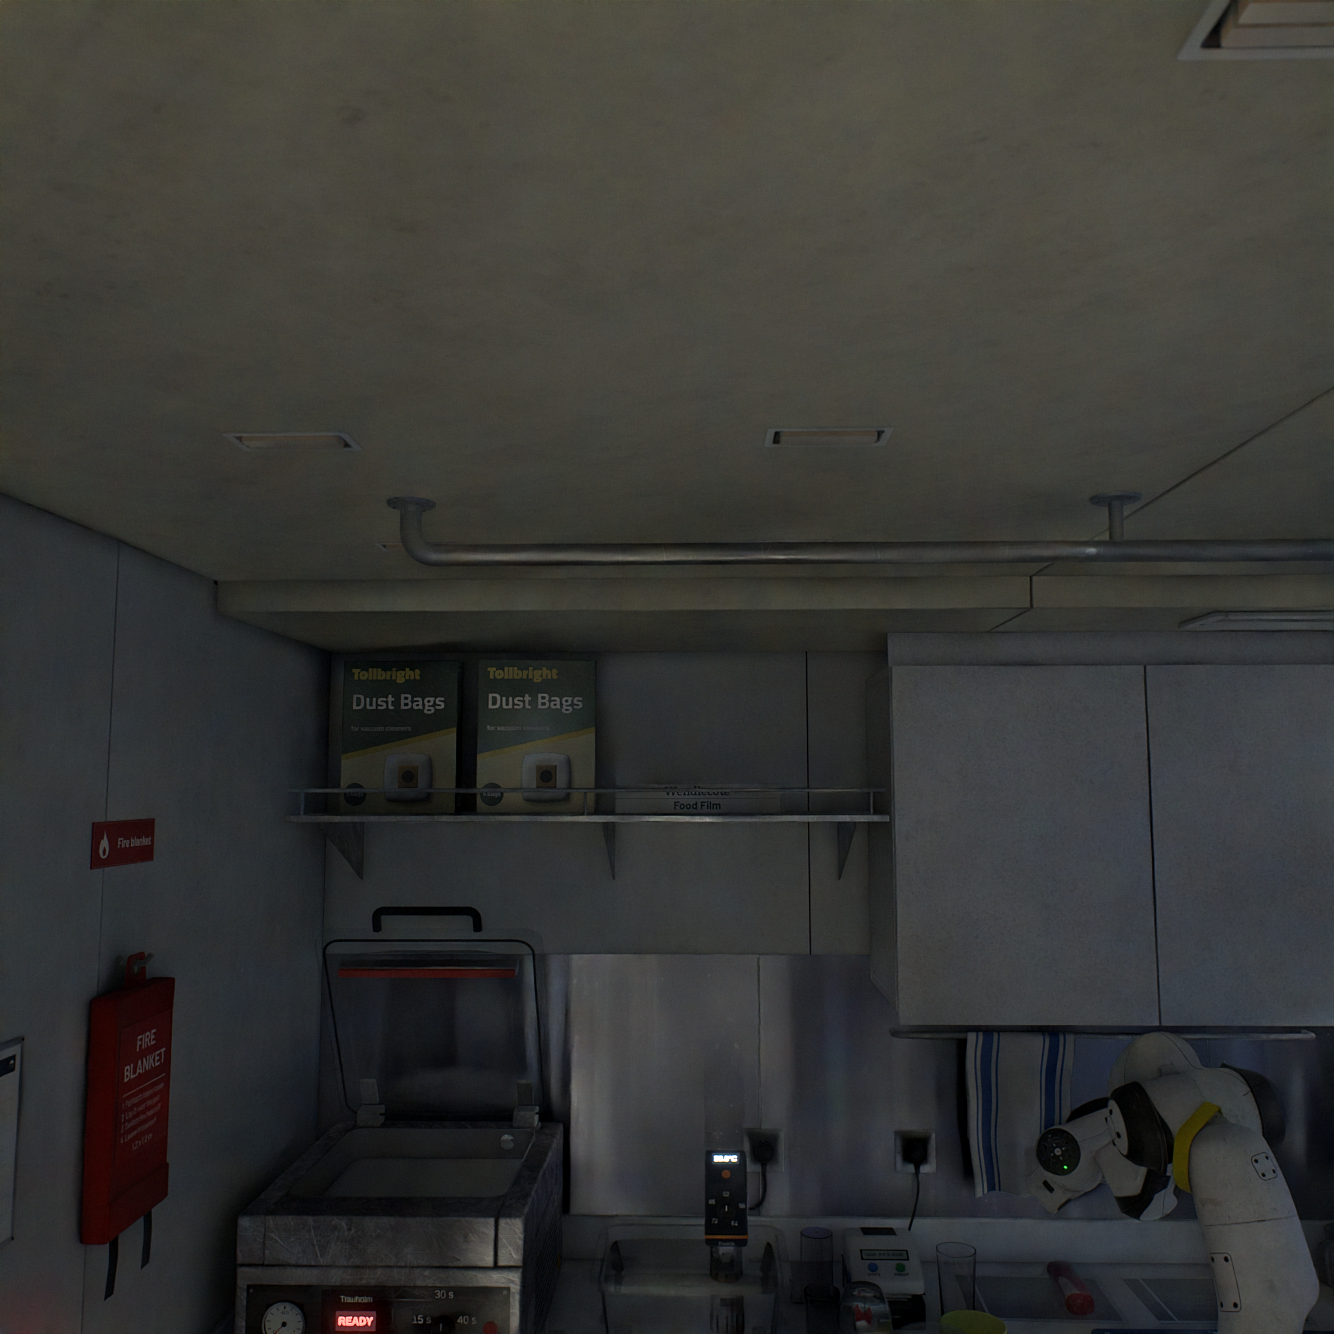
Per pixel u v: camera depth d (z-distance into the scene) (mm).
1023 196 638
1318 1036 2324
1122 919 2029
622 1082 2348
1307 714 2057
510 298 772
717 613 1877
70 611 1444
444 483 1251
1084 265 724
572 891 2393
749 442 1101
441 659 2449
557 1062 2356
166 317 802
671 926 2381
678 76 529
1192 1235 2282
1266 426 1054
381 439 1090
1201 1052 2327
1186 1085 1501
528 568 1753
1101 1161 1841
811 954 2369
